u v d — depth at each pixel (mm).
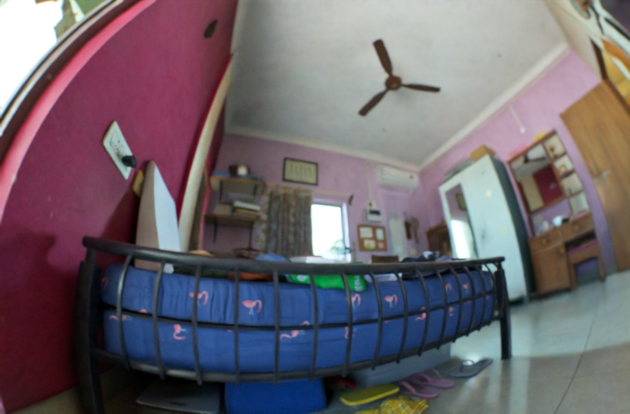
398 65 2391
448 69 2351
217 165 3020
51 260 246
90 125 359
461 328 682
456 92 2685
